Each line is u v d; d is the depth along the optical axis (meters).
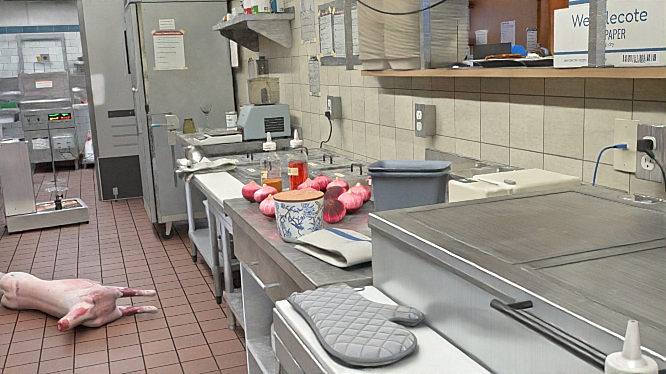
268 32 3.655
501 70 1.760
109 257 4.787
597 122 1.545
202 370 2.930
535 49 1.950
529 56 1.953
